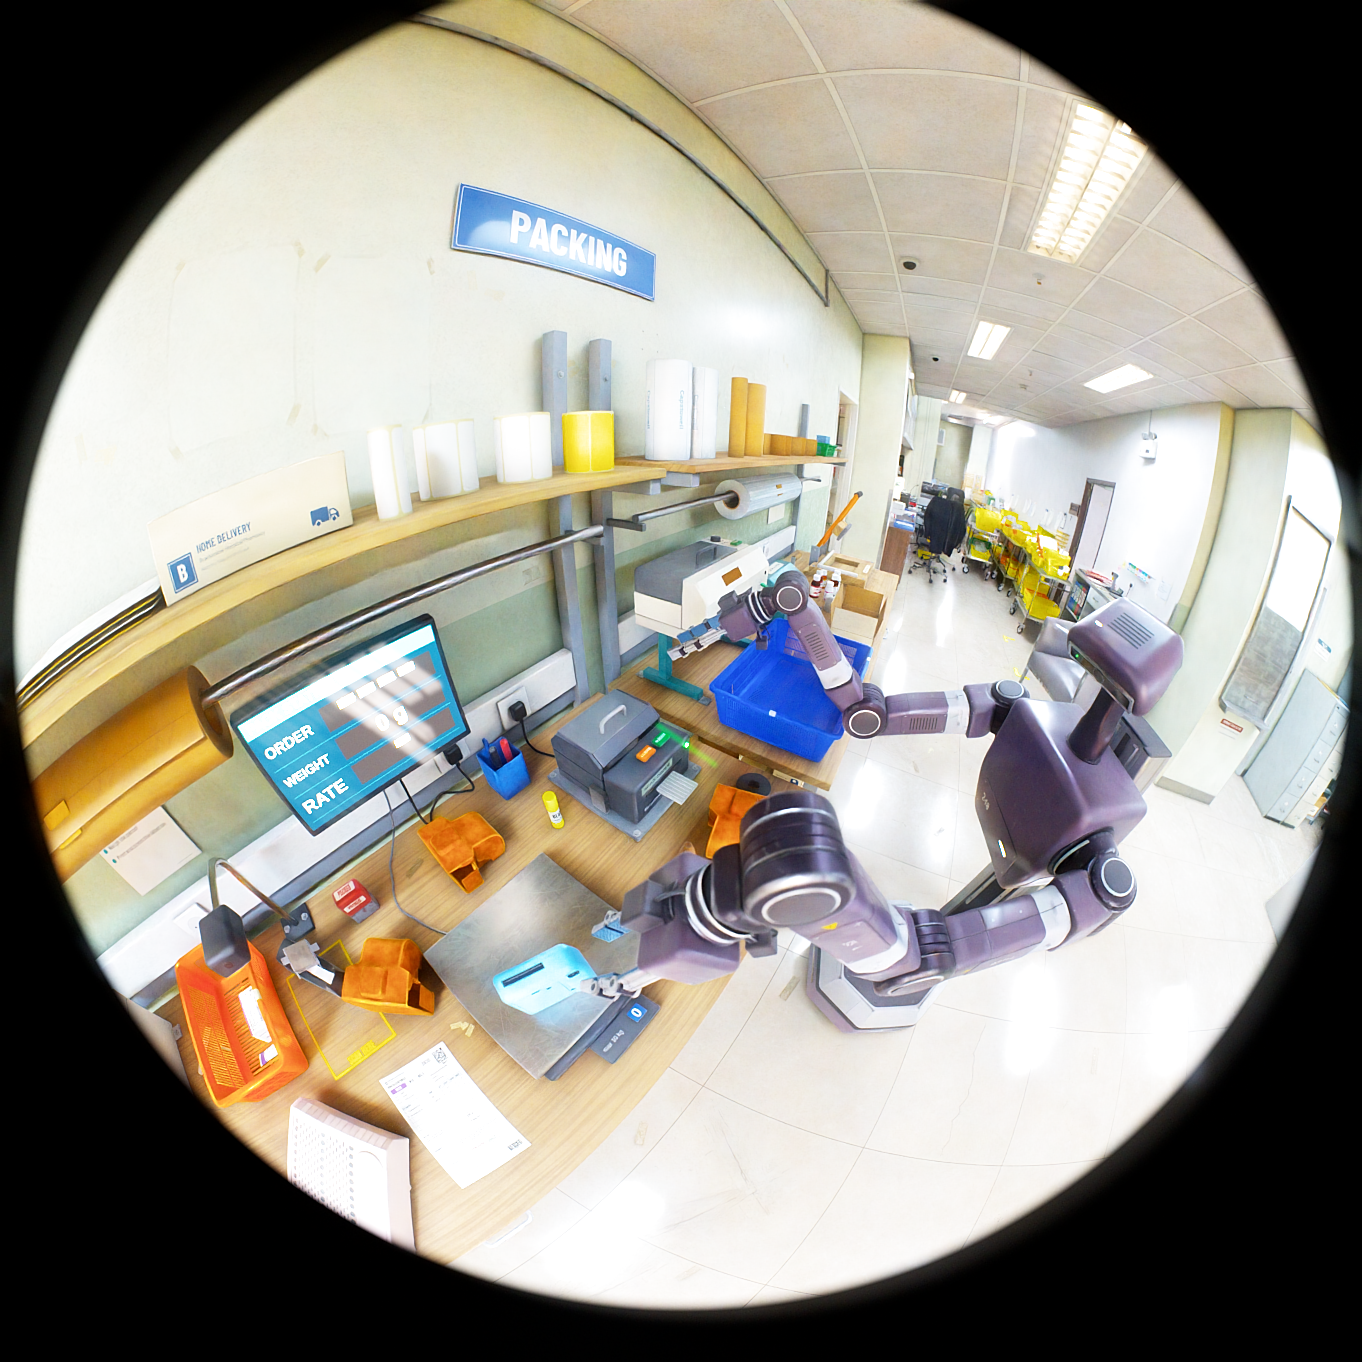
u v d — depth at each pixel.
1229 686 0.796
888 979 0.268
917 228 1.031
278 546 0.259
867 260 1.540
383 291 0.352
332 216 0.197
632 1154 0.445
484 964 0.412
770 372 1.572
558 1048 0.318
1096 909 0.218
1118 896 0.210
